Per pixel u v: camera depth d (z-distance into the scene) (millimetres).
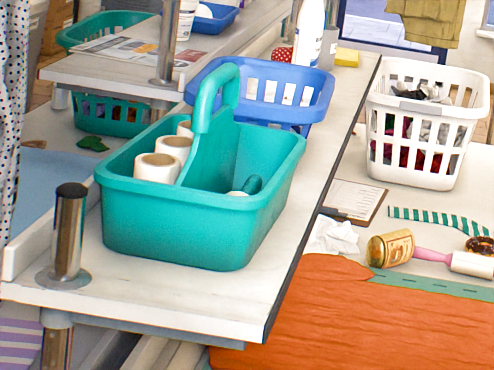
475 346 1879
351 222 2482
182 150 1199
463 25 8216
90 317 1028
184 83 1835
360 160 3014
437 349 1842
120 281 1047
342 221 2479
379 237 2199
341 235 2340
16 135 1226
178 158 1159
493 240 2416
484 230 2575
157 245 1102
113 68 1935
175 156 1164
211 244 1095
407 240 2252
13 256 1000
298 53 1972
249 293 1068
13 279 1013
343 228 2353
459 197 2819
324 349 1770
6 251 998
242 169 1363
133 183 1076
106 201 1098
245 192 1257
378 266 2194
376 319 1921
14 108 1224
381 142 2804
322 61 2195
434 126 2769
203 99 1135
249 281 1097
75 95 2834
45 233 1078
